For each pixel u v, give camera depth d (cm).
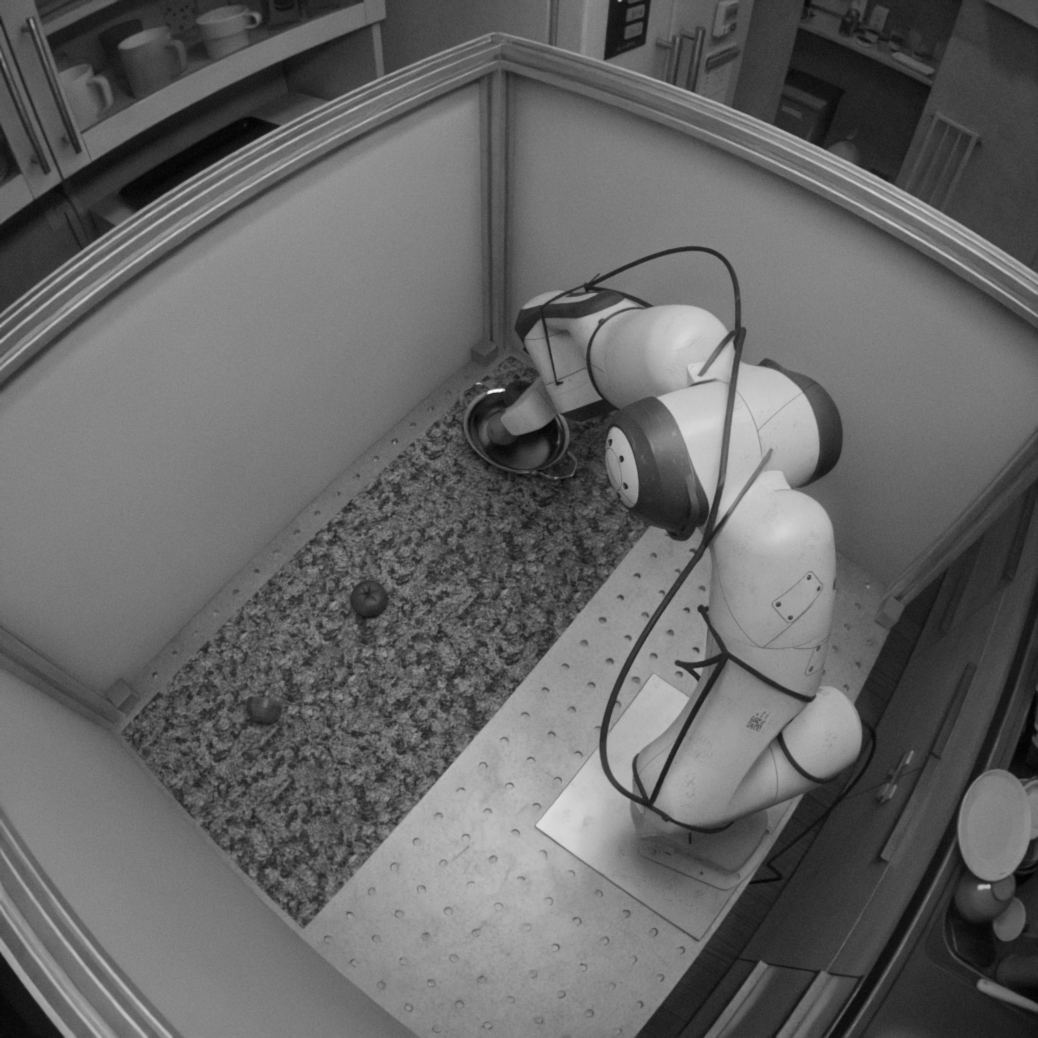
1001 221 250.6
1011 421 76.7
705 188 85.7
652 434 53.3
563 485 124.5
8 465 64.2
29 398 62.5
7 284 97.3
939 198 266.5
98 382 69.8
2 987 130.6
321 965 79.7
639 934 87.3
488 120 95.5
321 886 89.5
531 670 107.3
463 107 91.4
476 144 99.4
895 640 192.7
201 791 95.4
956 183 250.8
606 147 90.8
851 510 110.0
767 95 188.6
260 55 82.5
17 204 67.1
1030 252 249.5
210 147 106.1
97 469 76.6
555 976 84.2
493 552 117.5
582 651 109.3
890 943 80.6
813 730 63.4
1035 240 243.6
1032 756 104.7
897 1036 70.8
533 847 93.9
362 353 109.7
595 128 89.3
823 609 52.6
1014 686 97.8
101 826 60.4
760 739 57.9
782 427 54.3
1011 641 115.0
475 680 106.3
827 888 124.1
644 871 91.1
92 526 80.5
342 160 80.5
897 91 275.8
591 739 102.2
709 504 53.7
